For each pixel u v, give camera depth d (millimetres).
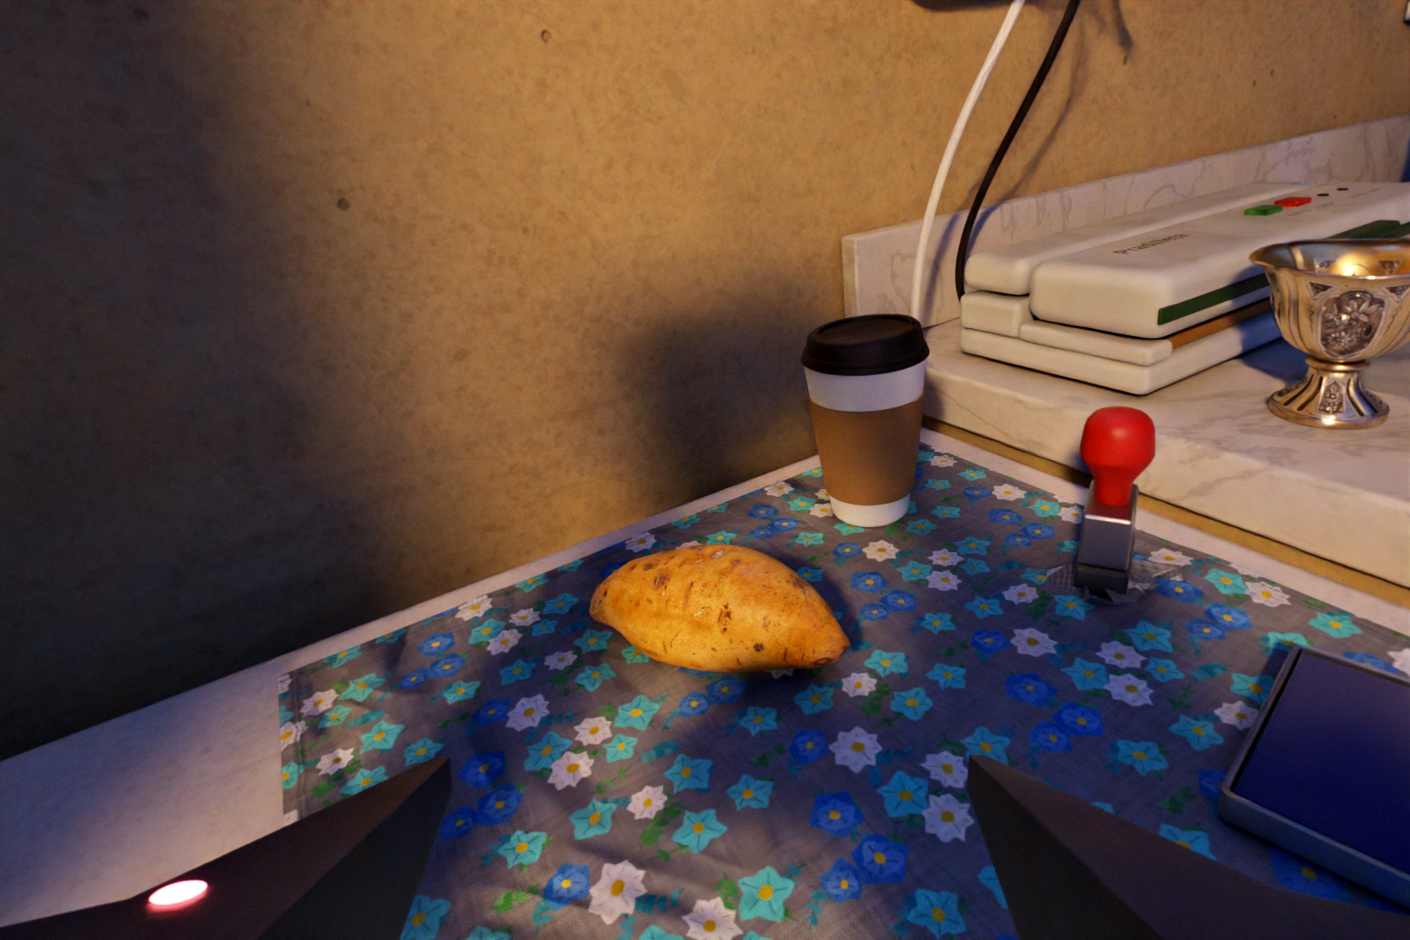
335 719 324
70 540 407
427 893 242
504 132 455
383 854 92
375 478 479
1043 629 324
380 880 91
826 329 405
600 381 538
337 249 428
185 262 395
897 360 365
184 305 400
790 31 530
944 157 504
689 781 271
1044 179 706
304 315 430
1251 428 410
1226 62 790
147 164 375
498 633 365
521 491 533
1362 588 361
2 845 283
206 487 432
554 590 396
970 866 229
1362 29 903
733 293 571
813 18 536
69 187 363
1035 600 340
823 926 217
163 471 419
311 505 464
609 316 526
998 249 540
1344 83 920
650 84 491
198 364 412
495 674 338
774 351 608
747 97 528
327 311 435
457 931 229
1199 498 407
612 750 288
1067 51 671
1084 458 327
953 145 498
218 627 458
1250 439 399
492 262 474
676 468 594
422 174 439
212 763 310
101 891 259
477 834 260
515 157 462
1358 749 238
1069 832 89
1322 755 238
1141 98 740
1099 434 317
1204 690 282
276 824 277
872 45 567
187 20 366
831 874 232
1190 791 244
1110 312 453
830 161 580
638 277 528
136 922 69
